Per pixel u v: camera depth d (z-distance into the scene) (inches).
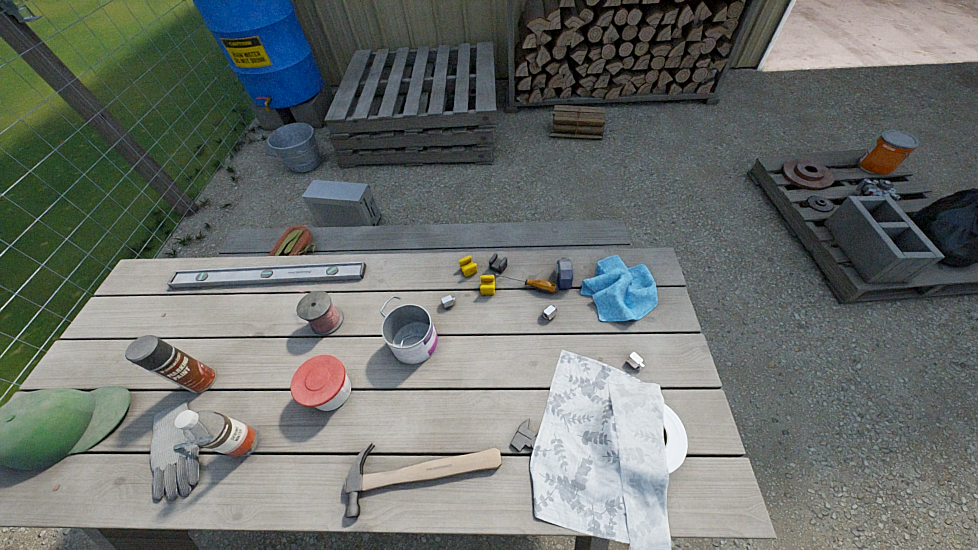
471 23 116.81
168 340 40.90
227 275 45.24
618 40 104.19
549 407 34.50
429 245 63.46
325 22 117.17
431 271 44.72
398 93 107.75
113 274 47.04
